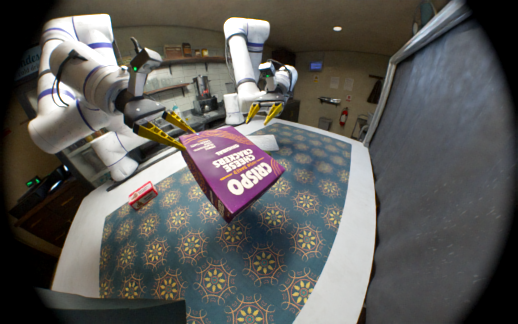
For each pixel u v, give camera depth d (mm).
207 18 756
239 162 212
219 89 1660
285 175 476
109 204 297
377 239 312
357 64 1528
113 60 201
